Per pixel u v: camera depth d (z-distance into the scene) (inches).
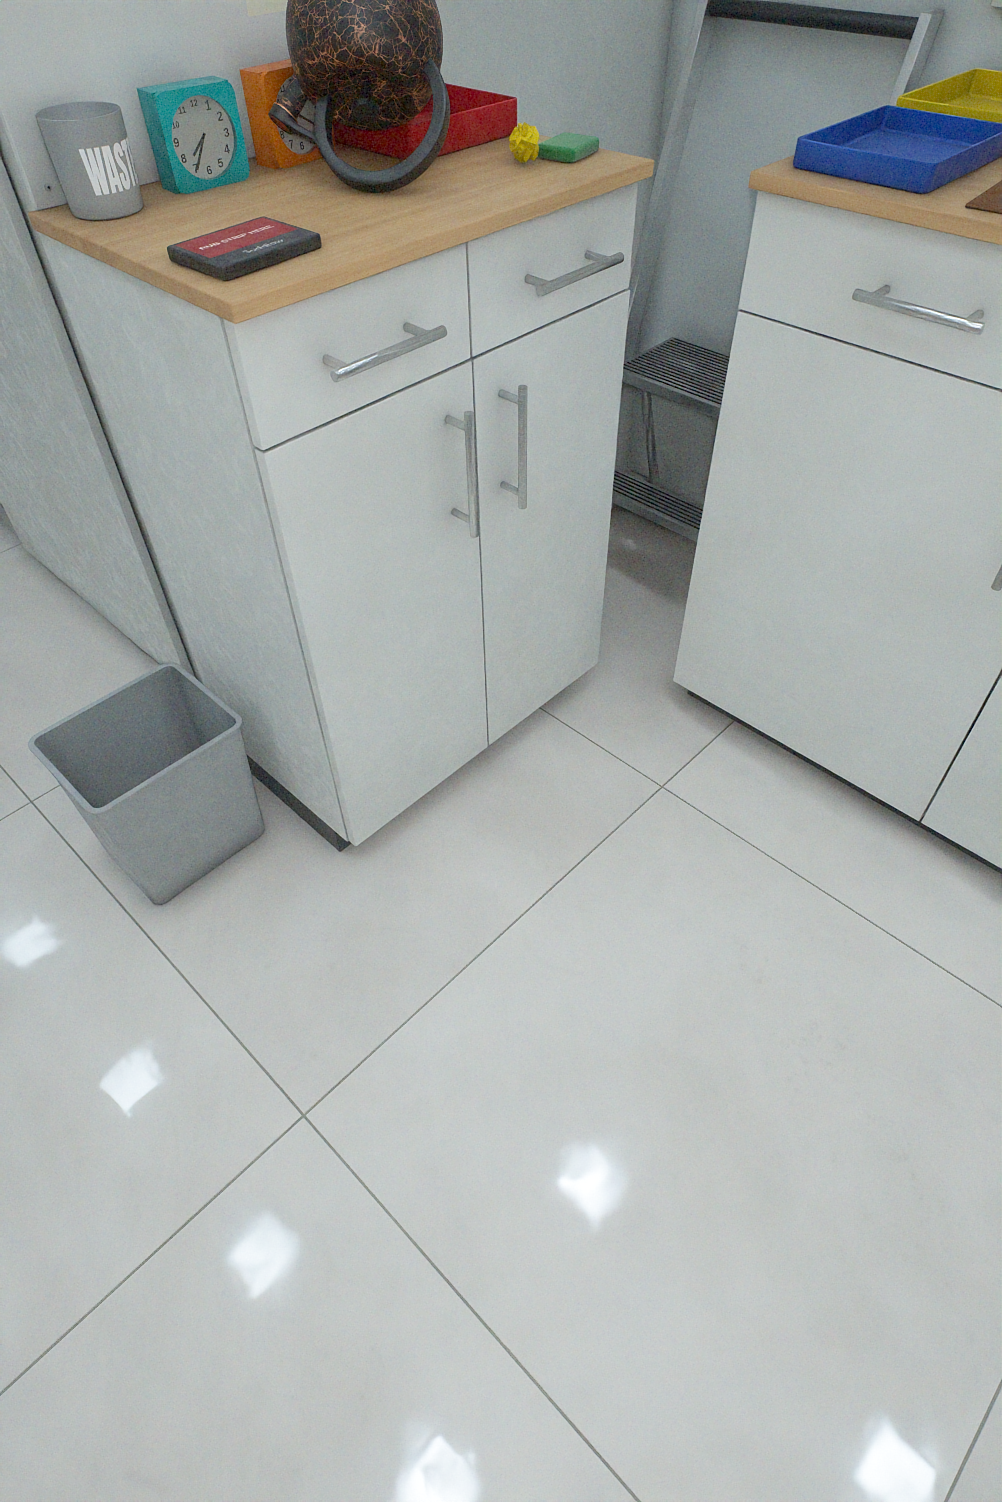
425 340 35.98
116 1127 45.96
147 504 47.33
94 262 36.22
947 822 53.85
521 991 50.94
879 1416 37.31
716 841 58.14
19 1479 36.27
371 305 35.25
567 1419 37.41
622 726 65.53
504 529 49.21
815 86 55.75
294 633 42.72
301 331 33.54
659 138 64.54
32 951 53.17
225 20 39.21
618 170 40.87
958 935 53.08
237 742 52.03
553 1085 47.17
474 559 48.60
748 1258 41.43
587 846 58.00
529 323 42.33
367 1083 47.37
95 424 52.23
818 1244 41.79
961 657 47.12
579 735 64.95
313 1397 38.01
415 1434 37.10
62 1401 38.03
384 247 34.07
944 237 37.05
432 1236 42.25
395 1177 44.09
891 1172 43.95
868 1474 36.02
